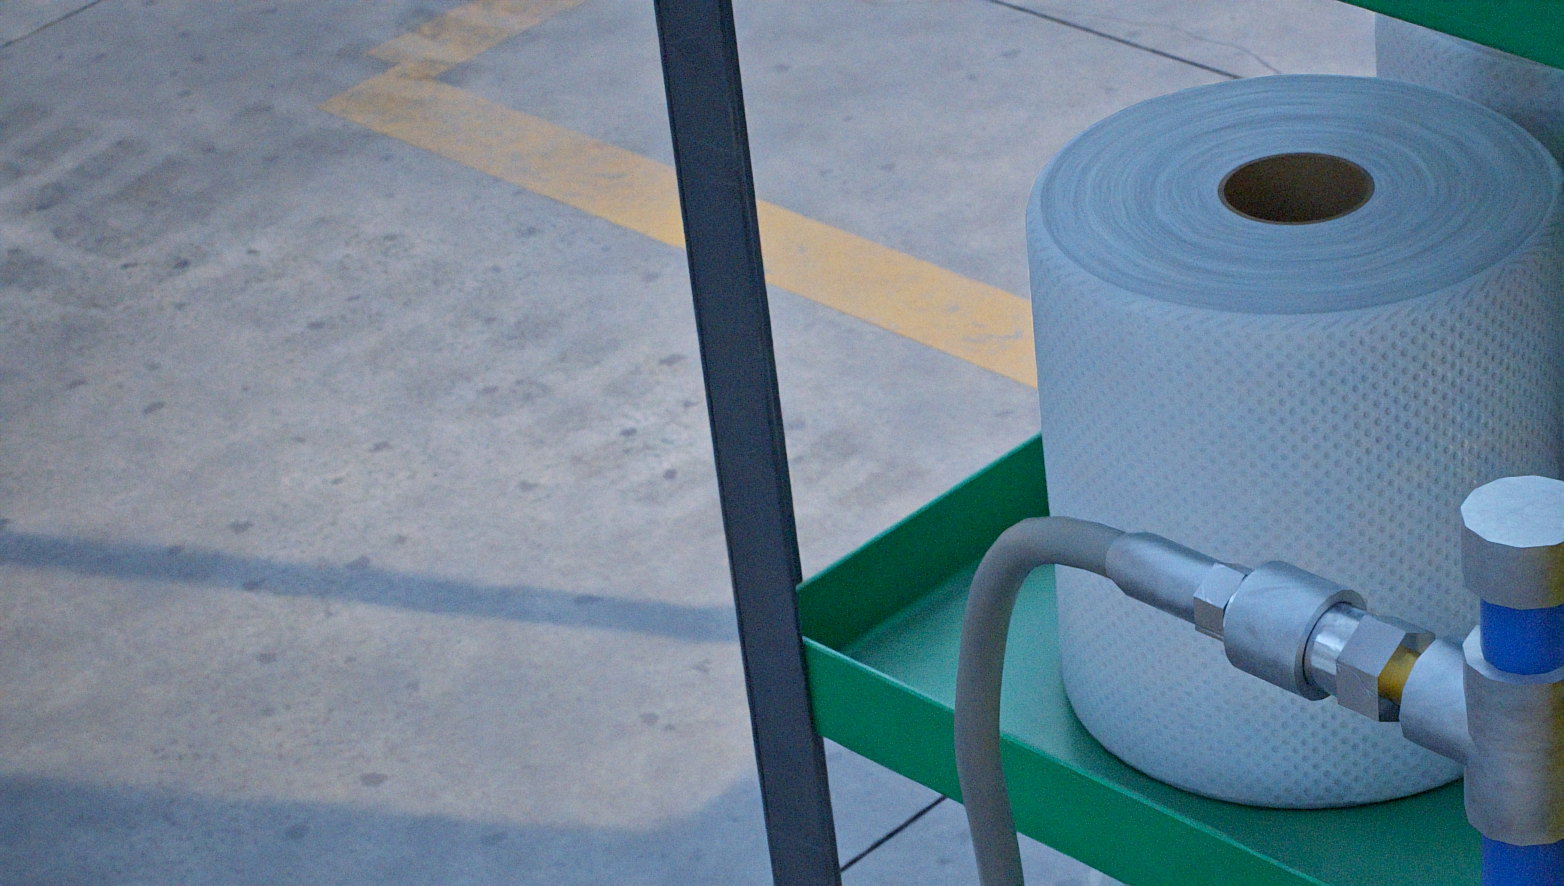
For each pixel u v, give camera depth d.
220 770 2.134
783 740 1.299
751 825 2.061
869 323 2.497
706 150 1.171
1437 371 1.147
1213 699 1.214
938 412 2.399
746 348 1.206
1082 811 1.209
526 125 2.771
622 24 2.904
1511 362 1.166
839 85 2.789
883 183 2.657
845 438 2.381
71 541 2.345
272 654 2.226
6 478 2.414
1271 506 1.166
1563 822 0.865
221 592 2.285
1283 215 1.227
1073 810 1.212
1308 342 1.132
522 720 2.155
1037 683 1.301
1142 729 1.239
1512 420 1.178
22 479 2.411
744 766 2.106
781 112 2.759
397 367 2.493
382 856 2.059
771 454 1.224
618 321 2.522
